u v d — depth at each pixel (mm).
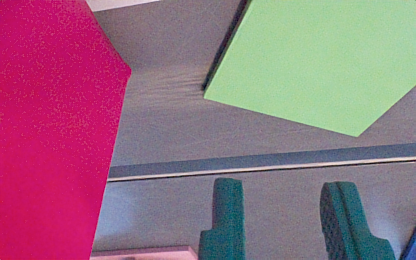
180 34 336
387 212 572
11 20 226
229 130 439
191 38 339
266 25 313
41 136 230
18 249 204
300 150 462
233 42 328
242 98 381
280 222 618
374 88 363
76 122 265
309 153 501
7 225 199
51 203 232
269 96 377
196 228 653
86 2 314
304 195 547
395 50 327
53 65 255
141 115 425
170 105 410
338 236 131
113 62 336
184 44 345
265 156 512
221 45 344
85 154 271
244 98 381
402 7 296
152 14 322
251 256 739
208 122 429
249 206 582
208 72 370
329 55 334
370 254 121
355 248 124
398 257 702
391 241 650
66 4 282
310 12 302
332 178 508
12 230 202
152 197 574
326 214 144
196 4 313
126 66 363
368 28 311
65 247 239
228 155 478
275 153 511
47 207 228
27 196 215
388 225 605
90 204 268
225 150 470
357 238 126
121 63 354
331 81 358
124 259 749
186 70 369
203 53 352
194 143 462
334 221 136
